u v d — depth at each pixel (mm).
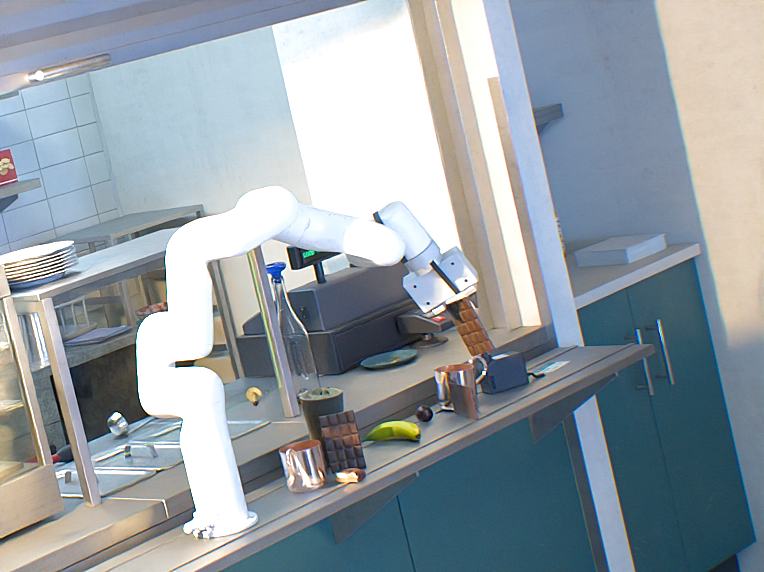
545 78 5323
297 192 6110
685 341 5063
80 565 3669
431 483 4326
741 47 4876
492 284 4682
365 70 4818
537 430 4543
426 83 4620
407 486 4275
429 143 4726
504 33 4556
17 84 3721
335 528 4107
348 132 4909
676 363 5030
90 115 6683
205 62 6268
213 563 3496
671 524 4961
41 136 6538
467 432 3989
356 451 3895
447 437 3987
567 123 5306
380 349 4687
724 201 5016
